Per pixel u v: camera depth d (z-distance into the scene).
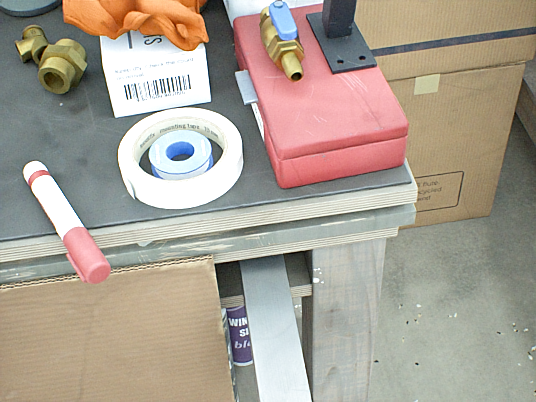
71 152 0.693
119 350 0.718
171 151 0.678
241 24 0.733
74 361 0.719
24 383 0.728
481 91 1.551
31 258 0.656
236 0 0.750
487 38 1.455
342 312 0.798
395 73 1.474
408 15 1.384
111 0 0.675
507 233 1.802
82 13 0.661
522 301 1.671
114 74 0.688
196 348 0.732
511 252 1.764
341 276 0.754
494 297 1.682
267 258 0.711
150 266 0.661
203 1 0.829
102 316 0.687
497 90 1.555
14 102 0.745
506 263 1.743
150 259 0.666
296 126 0.632
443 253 1.771
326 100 0.653
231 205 0.642
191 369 0.750
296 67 0.647
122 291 0.671
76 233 0.601
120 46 0.697
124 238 0.639
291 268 0.778
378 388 1.545
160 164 0.656
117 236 0.636
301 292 0.771
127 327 0.700
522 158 1.968
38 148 0.699
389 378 1.559
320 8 0.746
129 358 0.727
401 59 1.453
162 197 0.633
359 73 0.675
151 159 0.661
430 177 1.711
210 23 0.820
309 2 0.762
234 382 0.997
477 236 1.800
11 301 0.660
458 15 1.405
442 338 1.618
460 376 1.555
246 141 0.693
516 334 1.615
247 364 1.077
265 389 0.620
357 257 0.736
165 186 0.633
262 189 0.652
